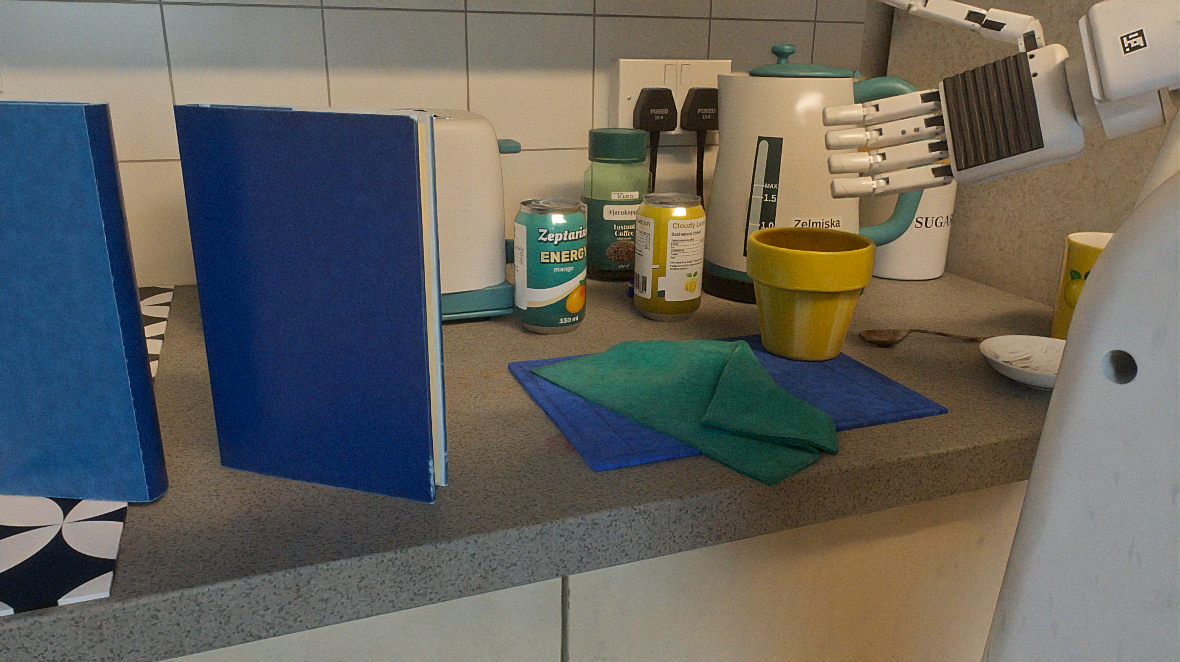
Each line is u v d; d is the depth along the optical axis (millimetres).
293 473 527
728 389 627
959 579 667
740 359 662
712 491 526
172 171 899
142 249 911
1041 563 201
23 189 439
